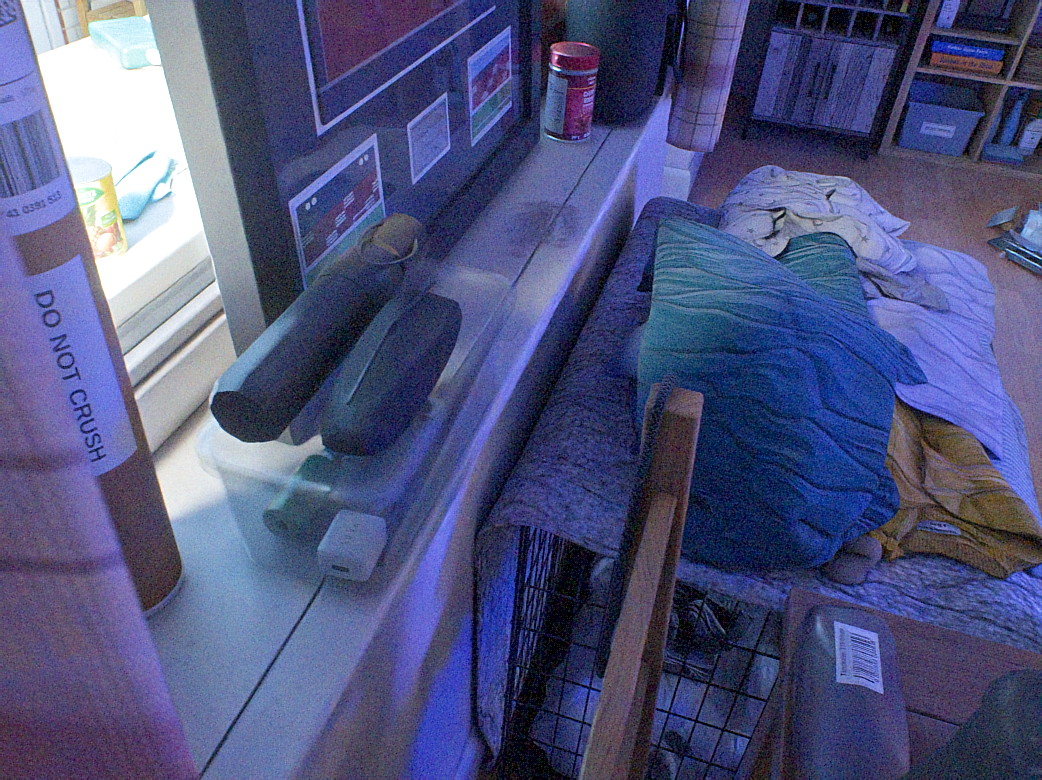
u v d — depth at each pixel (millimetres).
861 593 930
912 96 3807
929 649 742
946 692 709
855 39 3352
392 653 784
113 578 116
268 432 496
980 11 3675
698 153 3244
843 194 1361
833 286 1227
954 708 697
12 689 132
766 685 1482
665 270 1037
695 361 950
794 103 3559
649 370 961
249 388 485
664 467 615
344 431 489
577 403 1128
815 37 3398
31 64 355
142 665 129
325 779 680
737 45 1382
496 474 1049
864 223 1292
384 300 599
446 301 590
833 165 3546
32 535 108
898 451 989
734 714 1464
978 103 3586
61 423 98
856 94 3467
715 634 1555
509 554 1187
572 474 1022
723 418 931
